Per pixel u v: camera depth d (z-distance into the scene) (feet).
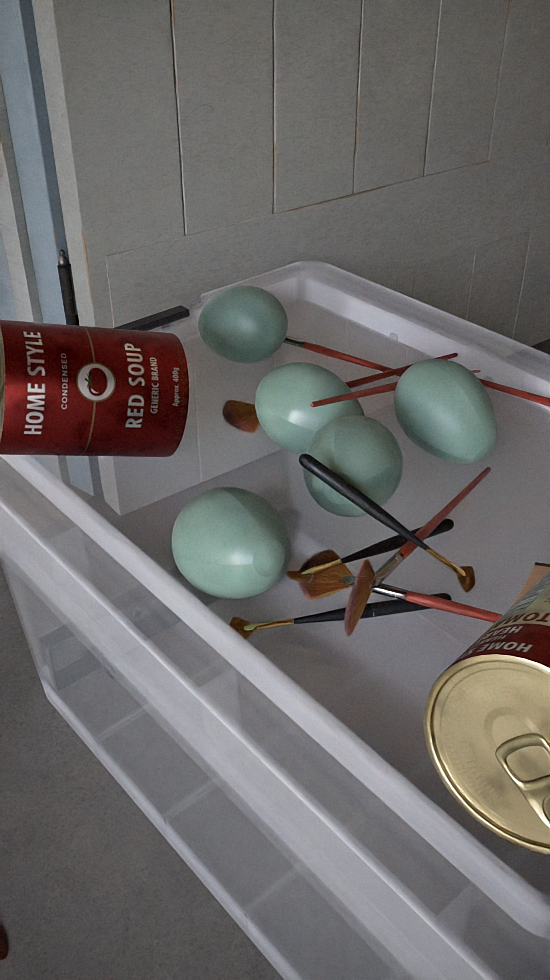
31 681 2.658
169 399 1.764
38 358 1.656
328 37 2.835
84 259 2.697
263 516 1.450
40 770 2.401
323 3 2.765
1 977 1.960
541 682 1.012
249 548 1.412
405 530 1.574
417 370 1.869
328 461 1.618
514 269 4.009
